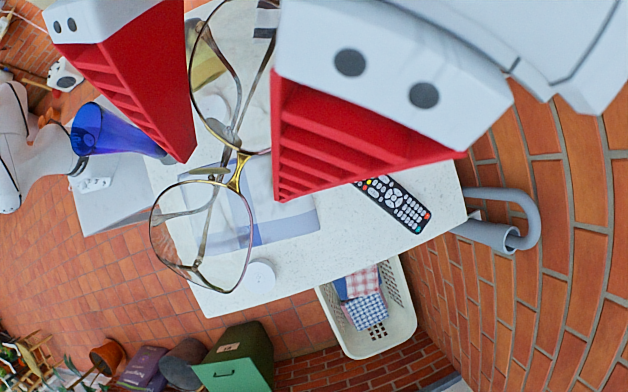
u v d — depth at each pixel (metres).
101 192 0.520
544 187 0.254
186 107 0.080
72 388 0.690
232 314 1.280
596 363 0.114
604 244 0.143
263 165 0.382
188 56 0.354
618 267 0.114
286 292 0.405
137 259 1.245
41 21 0.537
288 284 0.404
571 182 0.198
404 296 1.042
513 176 0.320
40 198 1.189
